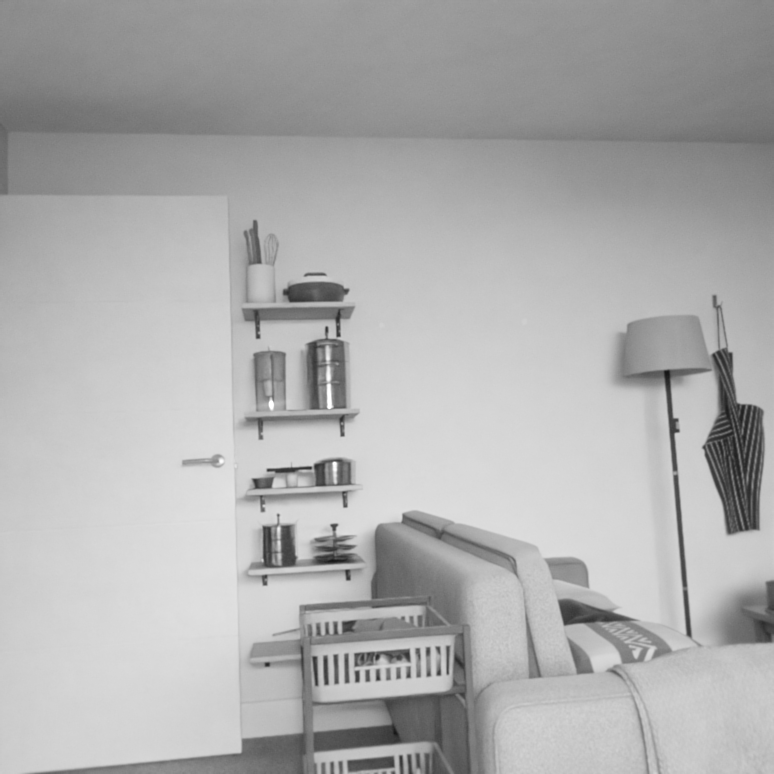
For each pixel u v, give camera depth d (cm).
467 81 273.5
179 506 271.9
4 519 263.7
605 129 318.9
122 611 265.5
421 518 239.7
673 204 331.4
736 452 314.1
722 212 334.1
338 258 308.8
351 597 294.7
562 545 308.1
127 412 273.3
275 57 251.9
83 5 219.7
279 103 283.5
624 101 294.5
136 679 263.7
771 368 329.1
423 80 271.4
